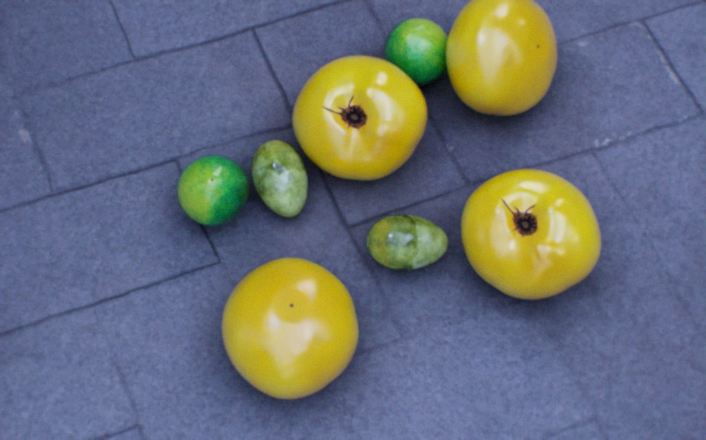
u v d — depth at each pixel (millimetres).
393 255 801
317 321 748
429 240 805
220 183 804
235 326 754
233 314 759
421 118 825
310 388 753
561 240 768
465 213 799
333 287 768
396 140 813
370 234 810
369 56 839
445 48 863
